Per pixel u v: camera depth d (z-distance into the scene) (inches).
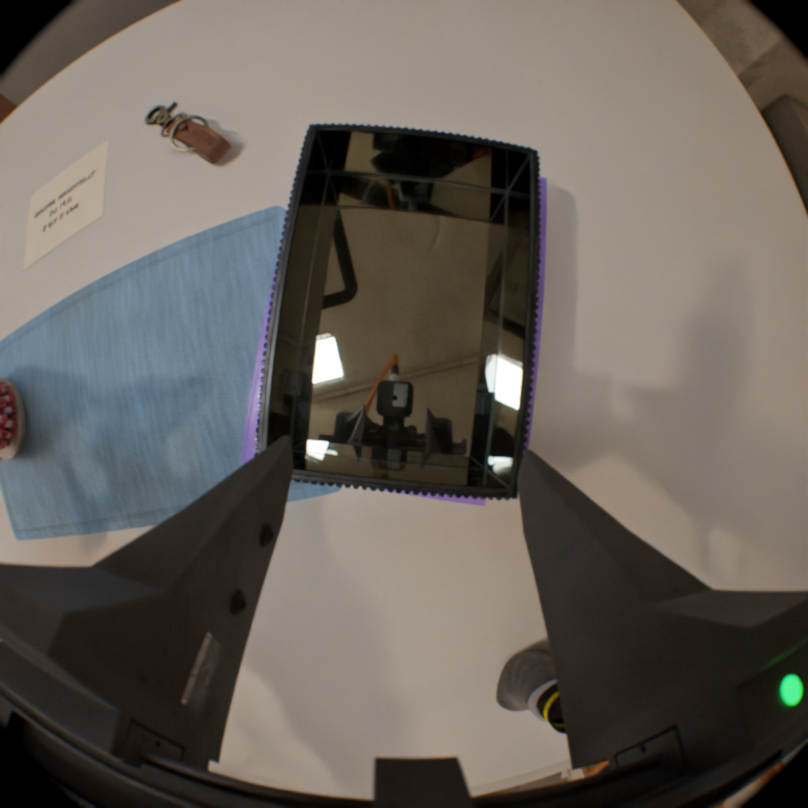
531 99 10.74
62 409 10.31
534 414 10.96
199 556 2.20
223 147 9.75
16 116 9.61
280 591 10.82
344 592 10.89
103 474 10.43
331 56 10.44
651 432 11.12
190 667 1.98
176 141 10.32
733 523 11.38
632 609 2.09
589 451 11.05
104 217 10.29
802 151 28.30
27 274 10.15
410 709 11.08
